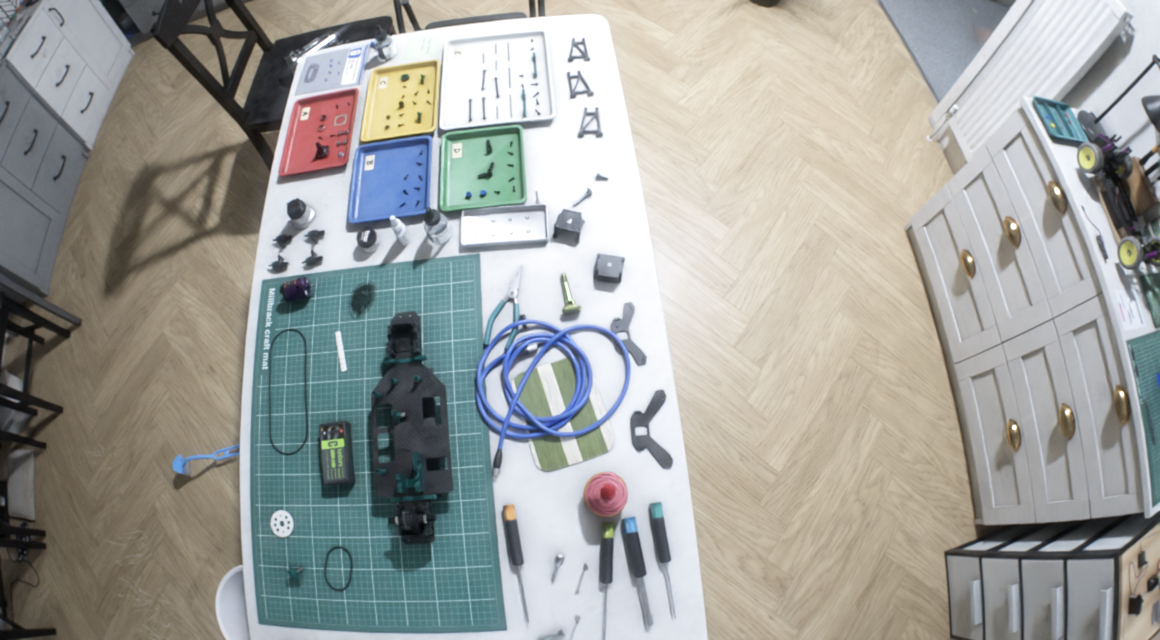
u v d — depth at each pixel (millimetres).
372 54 1039
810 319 1636
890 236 1751
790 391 1556
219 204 1755
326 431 742
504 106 979
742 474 1471
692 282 1670
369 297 842
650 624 673
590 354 821
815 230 1748
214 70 2017
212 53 2063
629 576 710
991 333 1323
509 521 718
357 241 851
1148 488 684
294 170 928
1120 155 857
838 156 1864
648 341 829
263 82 1392
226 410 1494
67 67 1562
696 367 1577
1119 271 864
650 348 826
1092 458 901
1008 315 1243
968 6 2350
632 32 2055
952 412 1532
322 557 701
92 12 1654
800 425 1520
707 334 1613
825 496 1447
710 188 1791
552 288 856
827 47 2082
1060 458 1029
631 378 809
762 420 1525
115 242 1701
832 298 1662
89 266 1663
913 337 1621
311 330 821
